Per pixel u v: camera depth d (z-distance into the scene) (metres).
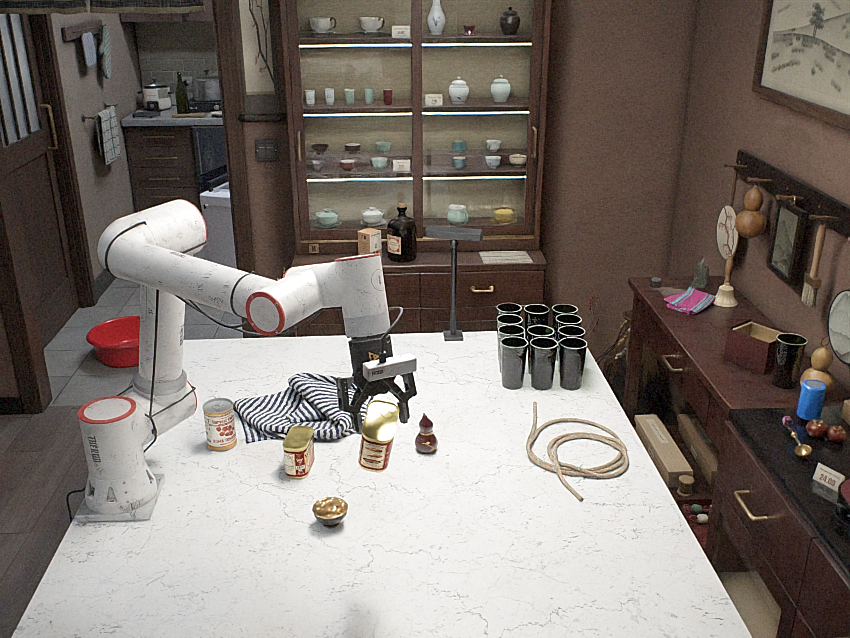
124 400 1.825
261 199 3.440
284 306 1.404
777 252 2.511
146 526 1.794
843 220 2.198
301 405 2.210
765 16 2.601
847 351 2.130
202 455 2.050
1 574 2.777
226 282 1.460
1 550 2.891
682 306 2.717
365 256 1.443
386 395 2.327
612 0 3.206
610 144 3.418
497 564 1.676
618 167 3.456
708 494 2.775
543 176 3.457
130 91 5.757
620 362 3.467
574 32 3.244
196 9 3.204
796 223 2.391
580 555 1.700
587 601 1.579
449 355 2.560
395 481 1.944
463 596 1.593
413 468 1.993
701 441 2.954
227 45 3.193
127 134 5.584
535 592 1.602
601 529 1.777
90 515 1.802
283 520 1.811
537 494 1.894
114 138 5.118
